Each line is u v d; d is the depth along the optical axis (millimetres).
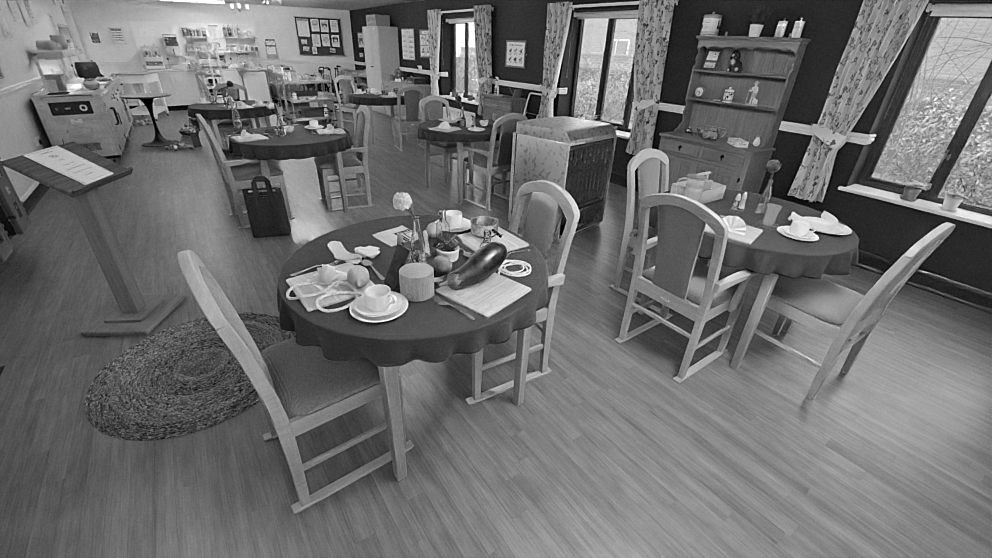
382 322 1327
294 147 3523
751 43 3700
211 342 2365
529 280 1603
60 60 6728
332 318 1334
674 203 1914
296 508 1532
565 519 1552
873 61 3077
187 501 1544
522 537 1488
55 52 5299
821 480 1726
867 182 3599
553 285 1913
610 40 5370
